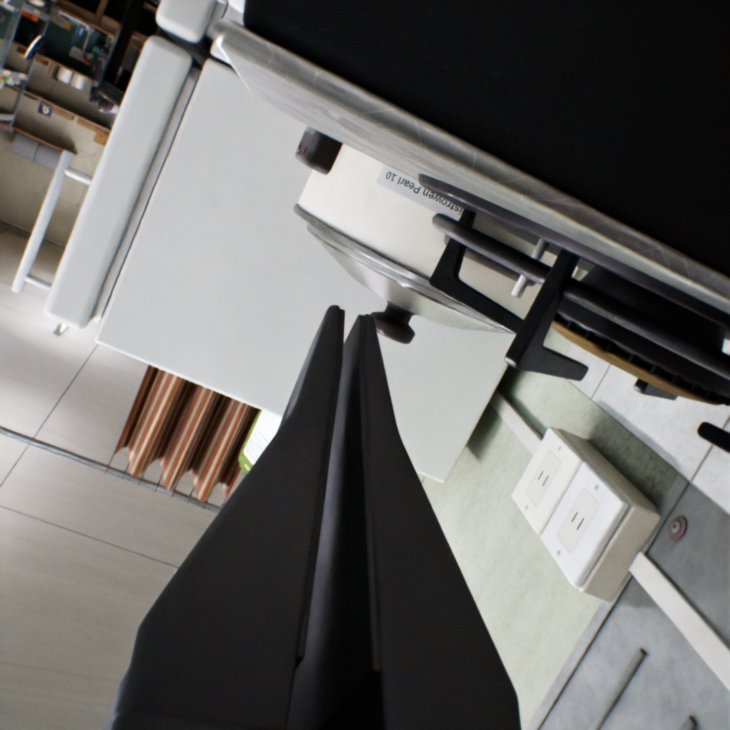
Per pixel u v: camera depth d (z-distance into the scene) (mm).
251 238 920
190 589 107
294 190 911
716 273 196
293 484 124
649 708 596
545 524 757
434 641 115
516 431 965
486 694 112
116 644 2848
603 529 666
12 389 4341
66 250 904
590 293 269
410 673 110
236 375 965
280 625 108
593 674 668
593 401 827
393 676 109
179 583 107
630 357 318
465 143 182
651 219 193
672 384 320
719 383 323
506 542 902
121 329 932
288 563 115
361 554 124
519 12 177
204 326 943
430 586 121
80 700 2532
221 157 890
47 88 7059
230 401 2510
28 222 7364
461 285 409
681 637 594
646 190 190
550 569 799
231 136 885
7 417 4025
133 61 6592
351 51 176
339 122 246
